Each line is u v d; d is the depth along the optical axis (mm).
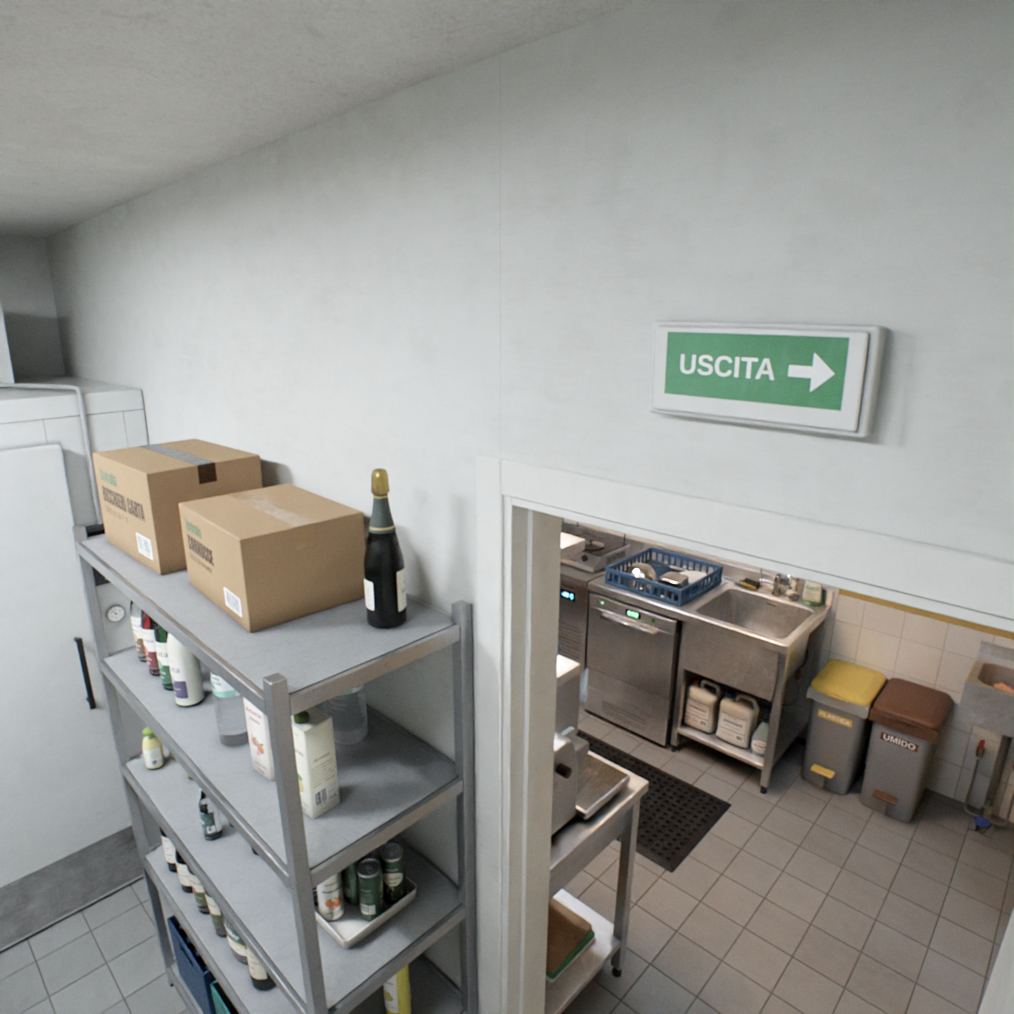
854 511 815
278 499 1538
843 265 767
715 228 866
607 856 2966
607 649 3870
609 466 1066
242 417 1949
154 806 1875
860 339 733
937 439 734
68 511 2341
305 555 1362
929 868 2837
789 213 797
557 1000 2104
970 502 722
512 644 1318
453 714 1498
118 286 2507
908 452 758
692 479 967
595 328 1032
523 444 1187
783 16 752
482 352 1212
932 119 673
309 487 1748
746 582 3772
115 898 2698
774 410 819
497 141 1090
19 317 3120
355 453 1564
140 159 1699
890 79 692
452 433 1312
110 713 2003
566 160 1005
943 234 689
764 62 778
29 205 2288
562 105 989
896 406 757
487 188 1126
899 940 2494
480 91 1093
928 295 711
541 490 1162
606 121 944
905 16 669
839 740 3261
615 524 1078
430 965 1798
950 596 744
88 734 2529
